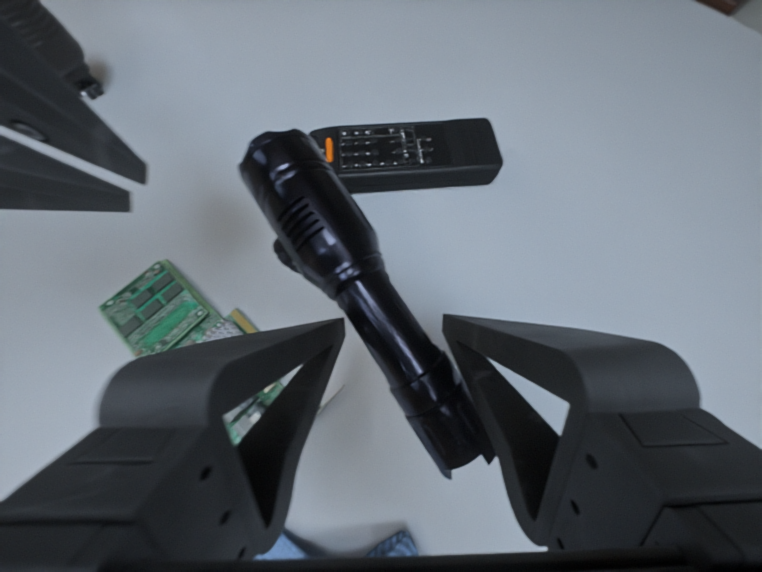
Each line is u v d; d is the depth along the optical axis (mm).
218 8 299
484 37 292
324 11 301
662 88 272
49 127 56
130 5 297
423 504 146
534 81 269
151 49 272
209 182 216
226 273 190
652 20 314
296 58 272
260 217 206
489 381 82
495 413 72
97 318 176
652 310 188
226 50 274
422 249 200
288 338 65
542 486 60
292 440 67
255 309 181
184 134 233
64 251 192
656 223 214
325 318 180
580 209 217
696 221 216
